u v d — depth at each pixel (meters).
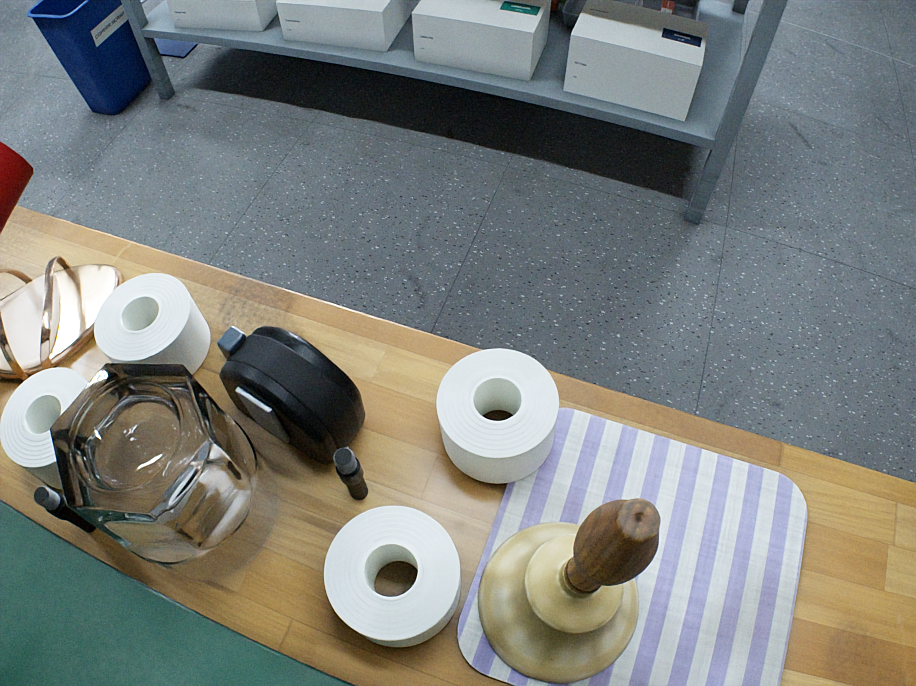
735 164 1.752
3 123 1.959
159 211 1.686
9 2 2.485
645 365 1.410
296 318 0.408
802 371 1.394
